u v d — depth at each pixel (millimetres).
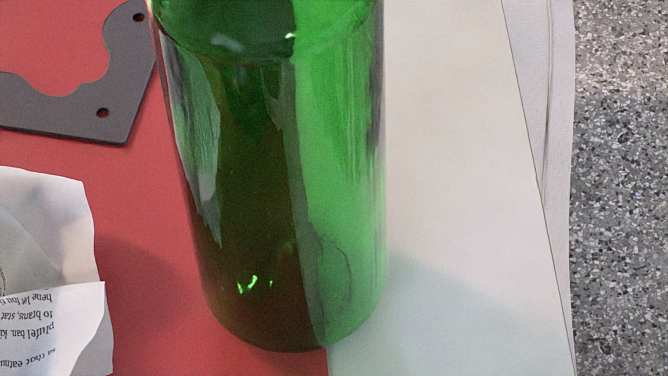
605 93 1469
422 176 532
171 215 524
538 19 1340
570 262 1360
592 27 1518
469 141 540
